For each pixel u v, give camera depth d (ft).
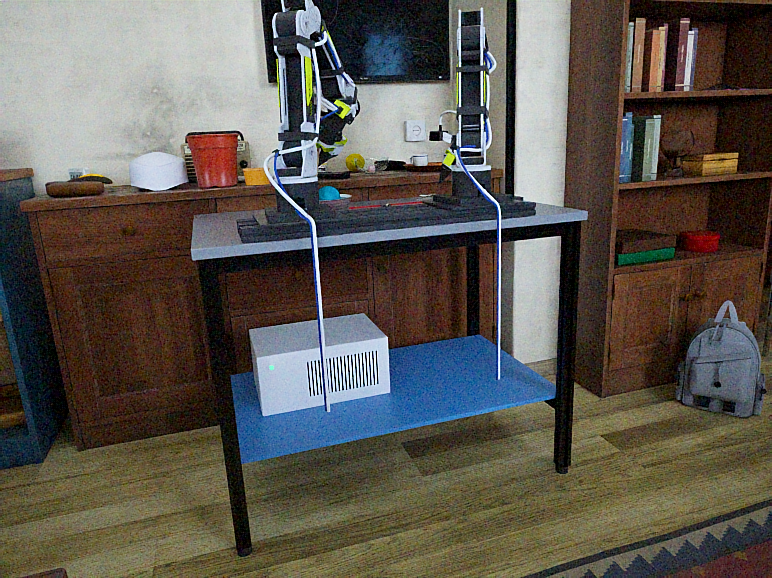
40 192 6.500
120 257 5.518
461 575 3.963
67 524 4.699
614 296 6.135
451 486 4.971
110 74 6.445
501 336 7.225
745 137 6.752
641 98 5.764
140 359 5.807
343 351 4.912
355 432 4.486
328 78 4.532
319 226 3.846
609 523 4.416
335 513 4.683
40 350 5.981
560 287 4.703
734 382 5.736
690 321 6.598
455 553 4.174
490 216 4.245
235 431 3.987
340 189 6.043
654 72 5.812
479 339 6.387
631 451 5.380
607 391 6.474
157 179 5.630
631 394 6.524
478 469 5.204
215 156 5.597
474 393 5.065
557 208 4.684
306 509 4.750
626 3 5.390
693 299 6.533
